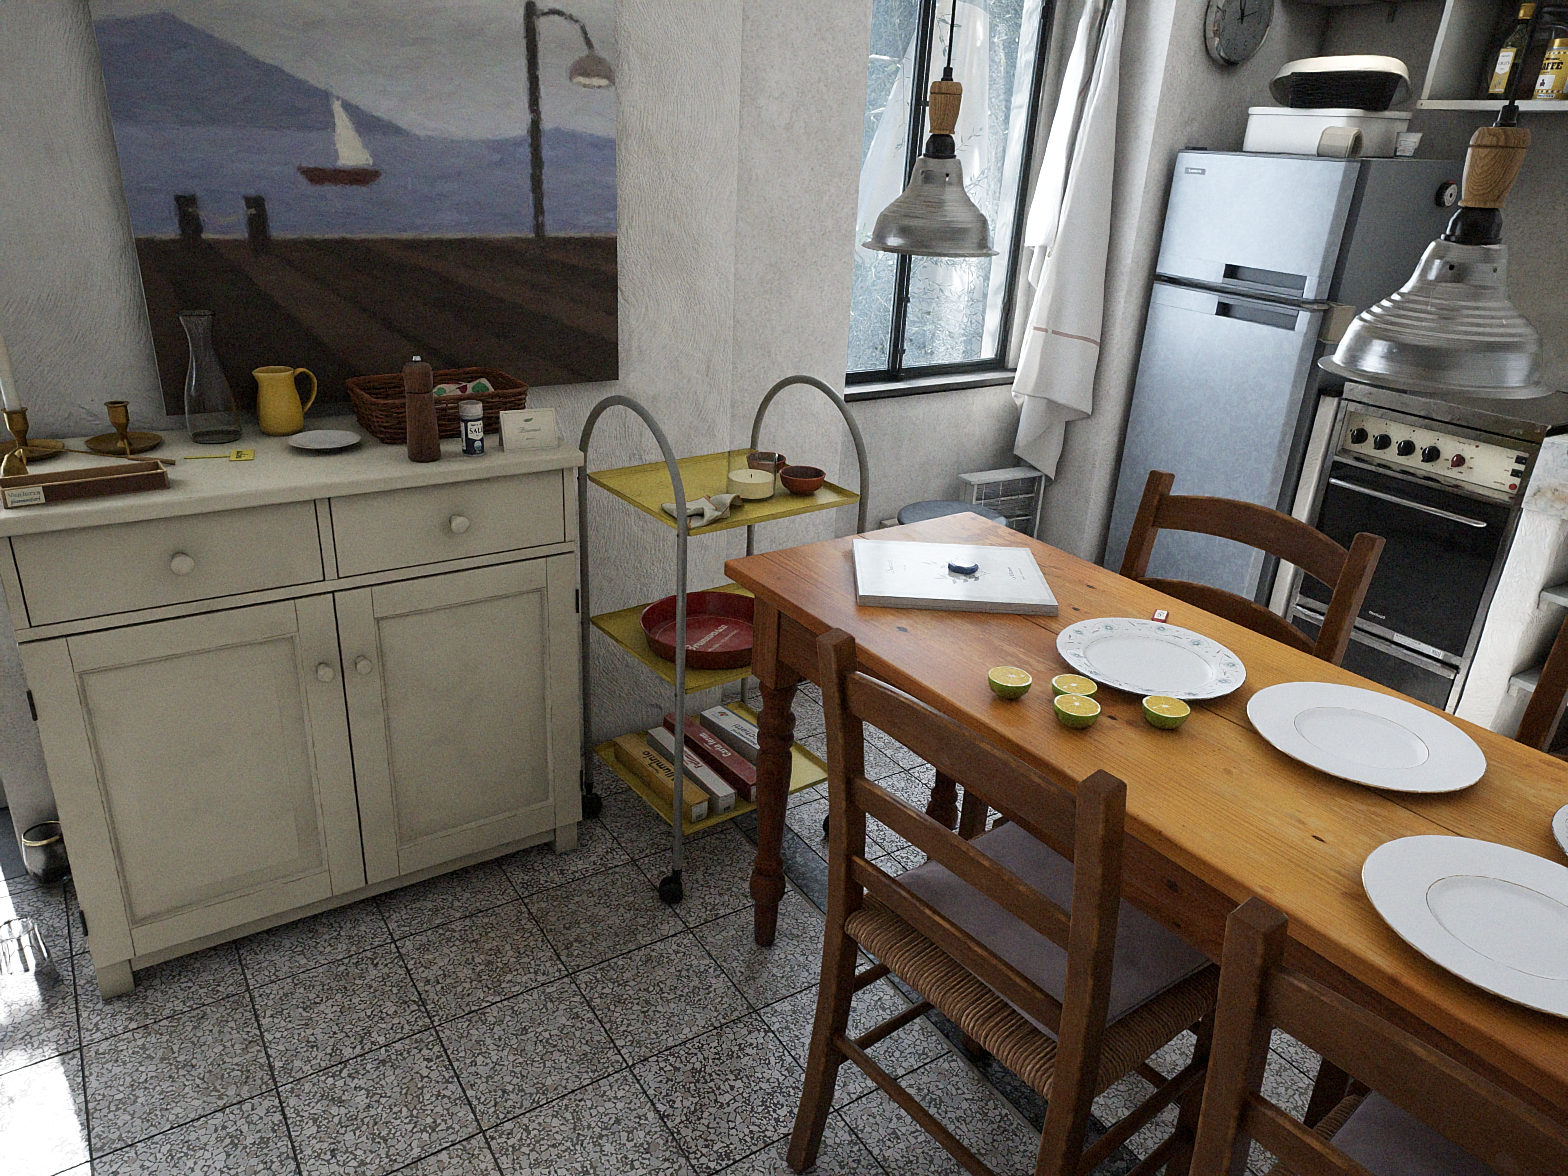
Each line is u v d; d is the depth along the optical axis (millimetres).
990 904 1520
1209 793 1314
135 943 1944
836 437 2989
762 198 2619
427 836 2190
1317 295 2940
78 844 1833
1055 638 1690
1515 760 1424
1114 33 3195
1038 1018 1298
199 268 1964
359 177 2049
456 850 2231
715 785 2326
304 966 2072
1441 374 1150
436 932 2168
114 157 1871
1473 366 1141
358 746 2036
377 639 1984
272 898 2052
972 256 1749
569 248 2306
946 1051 1955
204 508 1735
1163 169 3298
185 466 1855
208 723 1876
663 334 2524
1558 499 2616
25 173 1818
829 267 2786
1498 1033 987
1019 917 1262
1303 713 1483
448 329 2231
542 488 2051
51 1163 1686
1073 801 1136
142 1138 1729
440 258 2175
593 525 2603
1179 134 3283
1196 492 3357
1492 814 1306
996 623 1730
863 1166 1736
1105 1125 1831
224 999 1990
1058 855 1629
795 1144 1719
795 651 1847
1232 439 3218
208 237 1955
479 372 2296
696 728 2529
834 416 2961
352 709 2004
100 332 1946
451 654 2072
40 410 1941
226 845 1969
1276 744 1387
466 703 2126
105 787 1830
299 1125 1759
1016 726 1436
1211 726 1463
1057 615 1770
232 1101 1795
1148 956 1450
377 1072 1857
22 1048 1878
